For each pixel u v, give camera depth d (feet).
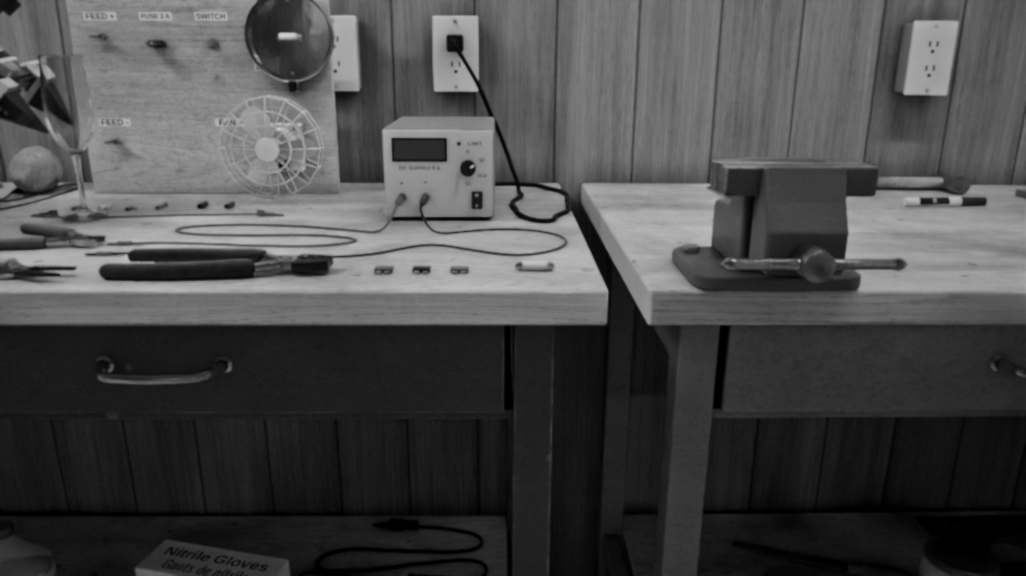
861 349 2.739
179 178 4.059
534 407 2.790
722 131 4.434
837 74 4.350
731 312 2.492
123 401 2.746
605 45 4.282
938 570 3.896
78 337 2.671
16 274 2.512
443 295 2.457
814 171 2.255
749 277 2.448
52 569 3.654
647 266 2.739
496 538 4.727
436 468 5.052
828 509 5.201
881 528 4.841
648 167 4.489
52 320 2.458
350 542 4.678
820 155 4.486
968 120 4.440
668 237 3.175
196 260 2.711
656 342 4.816
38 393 2.731
